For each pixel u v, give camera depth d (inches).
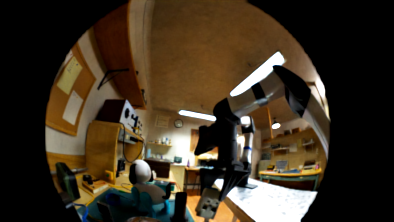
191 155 115.11
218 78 58.31
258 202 8.39
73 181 3.17
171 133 114.54
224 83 62.25
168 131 114.13
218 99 85.52
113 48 9.79
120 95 30.06
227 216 42.48
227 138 9.59
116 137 15.88
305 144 25.74
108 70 16.17
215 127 12.20
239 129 140.77
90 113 14.58
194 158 115.25
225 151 9.10
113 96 24.96
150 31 23.57
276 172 43.83
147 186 9.59
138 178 9.99
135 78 22.46
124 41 9.26
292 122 80.58
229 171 6.80
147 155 96.43
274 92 5.78
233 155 8.76
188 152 114.97
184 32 26.41
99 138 14.57
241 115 10.02
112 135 15.68
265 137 143.00
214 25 20.08
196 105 102.63
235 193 14.08
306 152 25.37
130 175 9.97
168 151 109.59
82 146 12.03
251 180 20.98
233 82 58.81
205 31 24.74
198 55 41.35
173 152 110.75
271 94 6.15
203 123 127.21
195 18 17.45
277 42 11.63
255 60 33.15
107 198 7.90
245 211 7.27
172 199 14.57
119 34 6.79
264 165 118.76
